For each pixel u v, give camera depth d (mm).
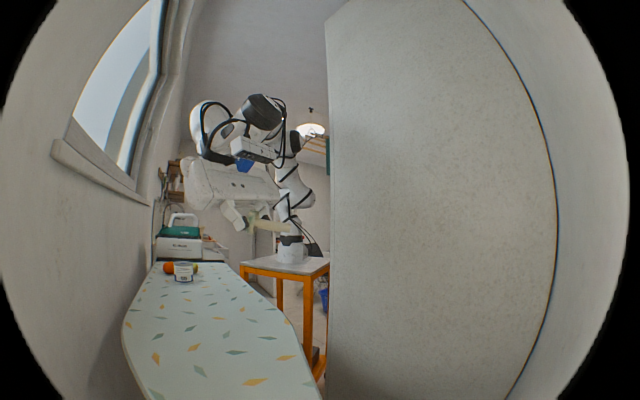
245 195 310
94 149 319
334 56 617
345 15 577
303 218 4169
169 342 217
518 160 191
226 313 391
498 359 141
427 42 320
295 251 959
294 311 2173
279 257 973
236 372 191
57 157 107
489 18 142
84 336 117
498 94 209
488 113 233
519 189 190
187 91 1699
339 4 865
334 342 483
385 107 434
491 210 233
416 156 364
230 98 1959
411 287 339
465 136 276
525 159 180
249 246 3401
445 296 276
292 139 779
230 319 364
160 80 900
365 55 491
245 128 313
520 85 164
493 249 220
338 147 566
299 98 2042
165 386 115
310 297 741
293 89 1877
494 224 225
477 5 149
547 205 143
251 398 143
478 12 173
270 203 387
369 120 475
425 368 255
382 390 312
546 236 138
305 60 1453
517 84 169
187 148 2902
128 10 139
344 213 522
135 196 610
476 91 247
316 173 4521
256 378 186
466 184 275
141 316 262
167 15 485
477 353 183
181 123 2361
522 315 140
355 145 511
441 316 271
